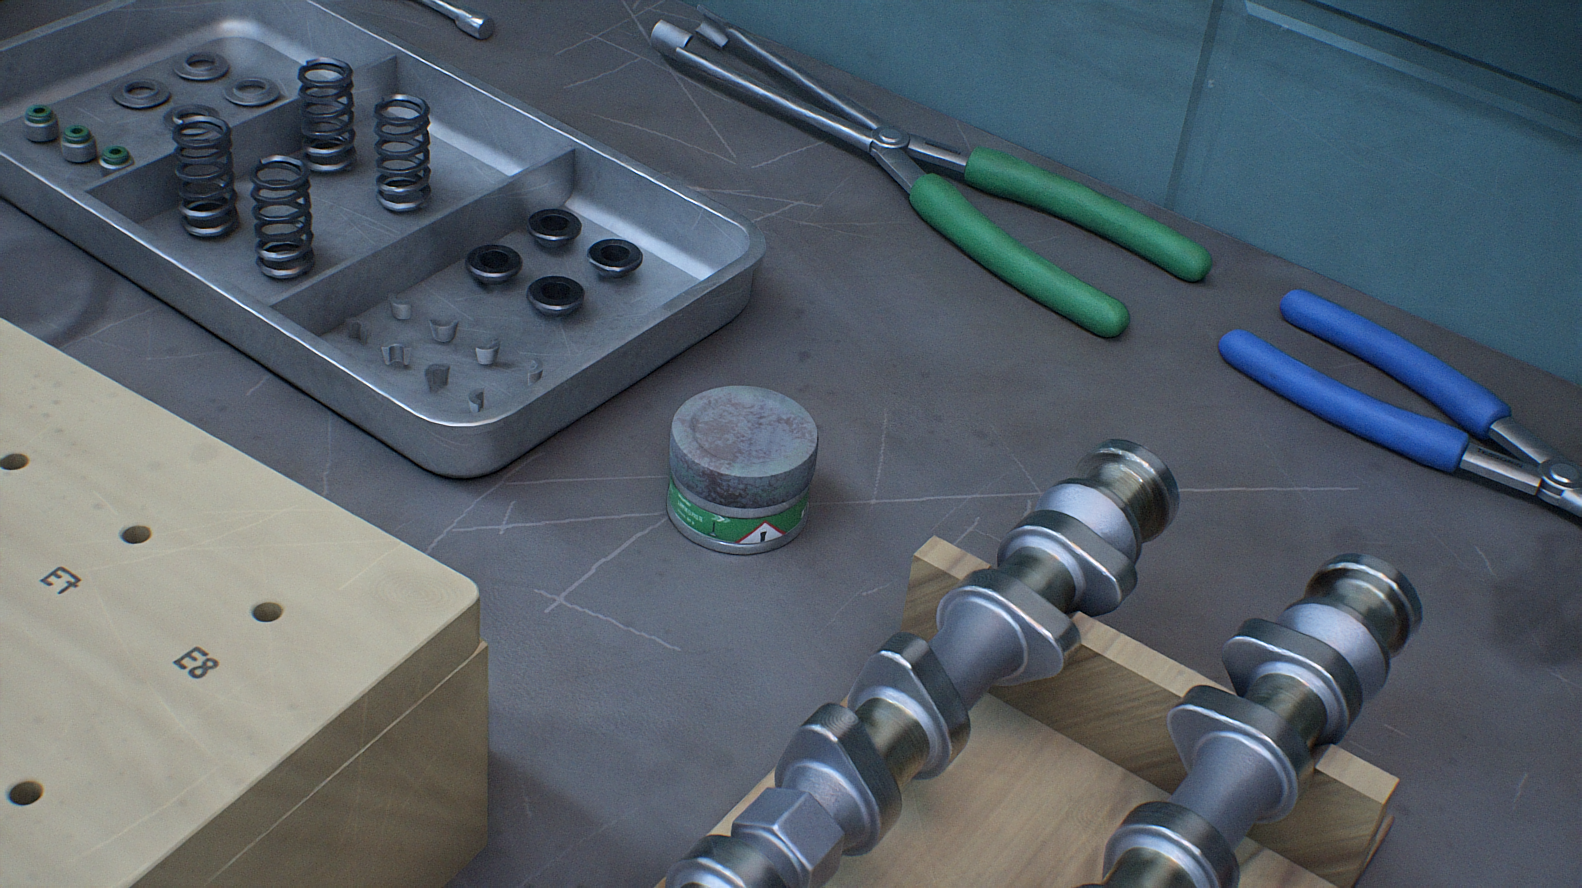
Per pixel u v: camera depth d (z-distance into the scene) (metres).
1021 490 0.709
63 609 0.487
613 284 0.777
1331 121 0.808
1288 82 0.811
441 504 0.674
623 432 0.712
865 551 0.676
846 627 0.647
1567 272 0.781
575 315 0.759
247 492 0.526
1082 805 0.588
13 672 0.470
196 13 0.885
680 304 0.723
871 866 0.563
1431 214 0.802
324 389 0.697
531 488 0.684
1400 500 0.725
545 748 0.596
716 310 0.751
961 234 0.814
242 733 0.463
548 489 0.685
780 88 0.911
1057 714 0.606
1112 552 0.599
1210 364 0.779
